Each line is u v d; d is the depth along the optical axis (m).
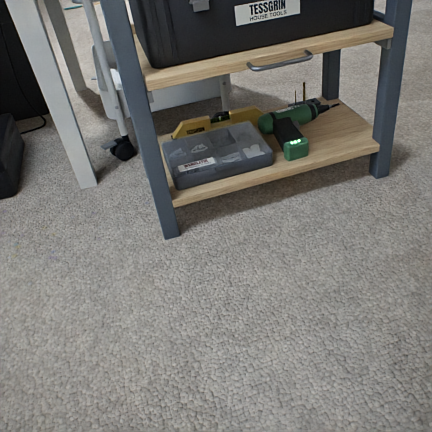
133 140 1.190
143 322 0.706
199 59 0.706
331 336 0.652
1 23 1.189
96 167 1.098
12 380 0.646
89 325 0.712
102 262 0.825
